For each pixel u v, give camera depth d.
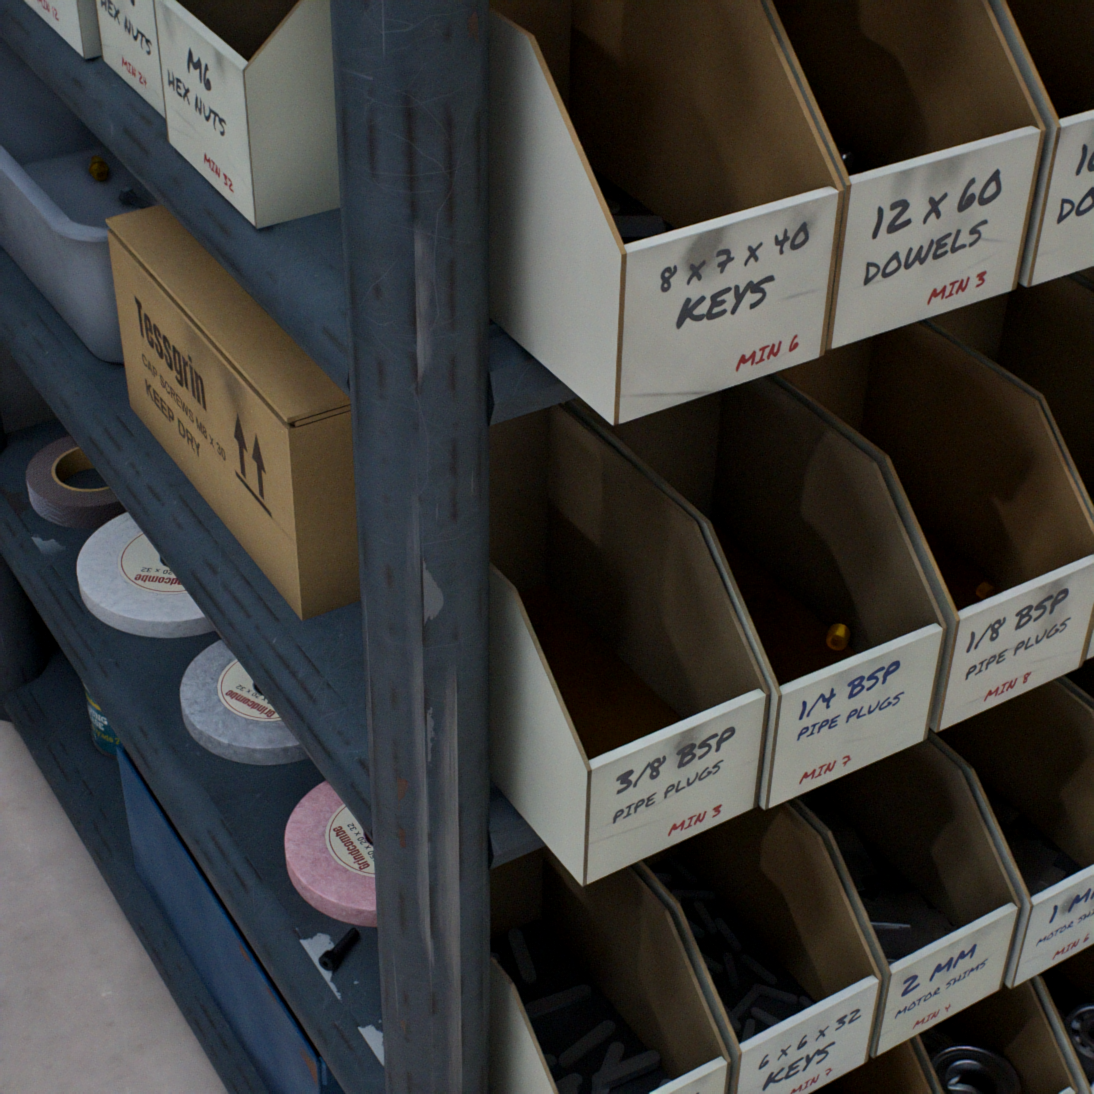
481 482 0.926
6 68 1.632
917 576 1.087
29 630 1.999
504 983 1.181
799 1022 1.238
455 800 1.032
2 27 1.244
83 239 1.352
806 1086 1.288
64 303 1.460
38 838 1.922
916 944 1.368
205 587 1.252
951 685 1.120
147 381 1.341
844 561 1.146
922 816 1.383
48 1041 1.726
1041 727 1.432
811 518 1.163
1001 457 1.187
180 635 1.657
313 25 0.941
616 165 0.998
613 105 0.982
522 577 1.209
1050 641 1.153
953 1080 1.605
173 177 1.056
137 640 1.655
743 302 0.851
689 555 1.058
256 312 1.212
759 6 0.856
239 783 1.520
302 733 1.157
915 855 1.406
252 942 1.421
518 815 1.090
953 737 1.530
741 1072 1.231
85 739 1.964
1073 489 1.140
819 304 0.878
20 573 1.752
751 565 1.228
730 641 1.049
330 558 1.194
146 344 1.315
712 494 1.255
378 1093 1.295
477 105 0.807
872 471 1.094
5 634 1.984
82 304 1.415
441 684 0.980
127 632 1.662
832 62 1.015
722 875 1.408
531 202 0.850
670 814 1.046
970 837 1.340
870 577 1.128
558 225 0.835
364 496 0.925
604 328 0.828
